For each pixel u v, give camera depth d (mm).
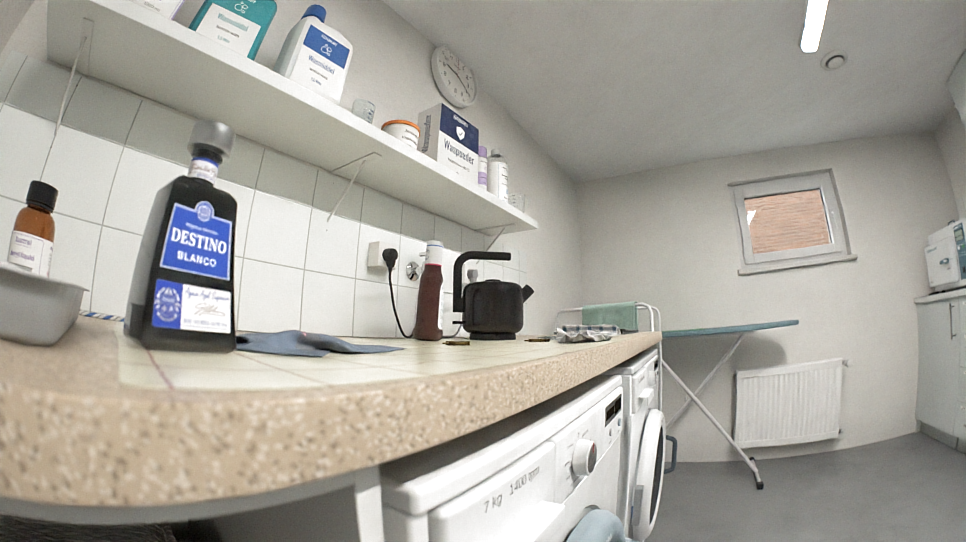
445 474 210
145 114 433
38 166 245
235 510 96
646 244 2307
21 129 201
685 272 2131
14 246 103
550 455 334
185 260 189
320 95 607
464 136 1067
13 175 198
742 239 2001
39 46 196
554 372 336
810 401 1451
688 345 2023
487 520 226
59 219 289
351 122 642
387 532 182
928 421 847
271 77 489
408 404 171
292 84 526
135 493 55
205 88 459
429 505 186
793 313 1699
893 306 1299
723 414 1797
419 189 969
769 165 1929
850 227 1560
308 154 739
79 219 325
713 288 2013
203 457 81
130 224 415
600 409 512
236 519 233
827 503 857
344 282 833
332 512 158
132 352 135
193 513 80
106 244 371
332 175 835
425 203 1079
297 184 744
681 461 1852
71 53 249
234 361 188
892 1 576
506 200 1241
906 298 1246
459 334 1204
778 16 922
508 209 1165
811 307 1639
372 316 894
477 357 364
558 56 1352
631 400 781
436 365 274
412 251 1060
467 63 1404
